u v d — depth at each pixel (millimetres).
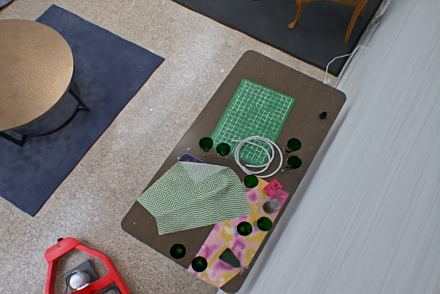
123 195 2021
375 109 1051
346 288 546
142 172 2073
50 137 2140
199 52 2386
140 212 1258
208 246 1215
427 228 437
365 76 1591
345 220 731
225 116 1397
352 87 1773
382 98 1050
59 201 2004
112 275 1784
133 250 1911
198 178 1300
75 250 1907
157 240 1222
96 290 1757
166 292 1836
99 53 2367
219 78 2313
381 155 759
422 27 1109
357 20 2496
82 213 1981
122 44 2396
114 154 2111
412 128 682
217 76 2318
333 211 847
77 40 2404
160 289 1841
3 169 2063
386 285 448
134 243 1925
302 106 1421
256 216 1255
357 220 669
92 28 2442
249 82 1456
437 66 759
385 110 940
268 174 1313
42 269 1870
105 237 1934
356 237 626
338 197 876
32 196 2006
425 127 626
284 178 1308
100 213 1982
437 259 385
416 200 504
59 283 1845
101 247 1915
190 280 1859
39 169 2065
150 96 2258
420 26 1144
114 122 2188
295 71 1482
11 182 2035
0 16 2477
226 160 1333
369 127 993
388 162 695
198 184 1293
